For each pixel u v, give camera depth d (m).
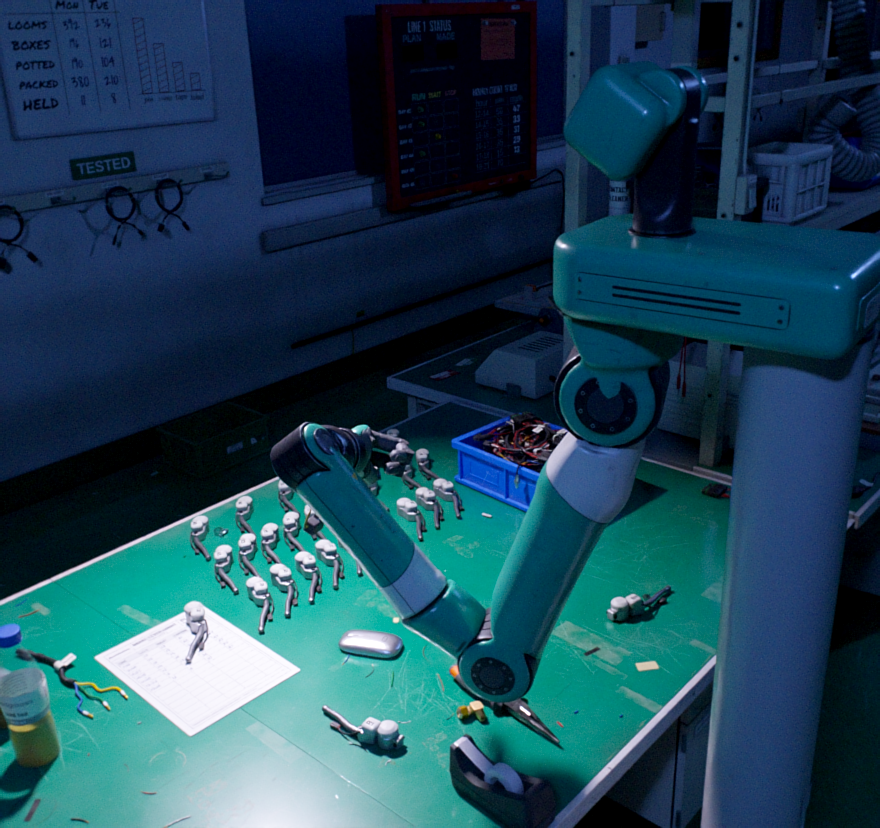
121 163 3.926
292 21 4.493
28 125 3.605
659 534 2.011
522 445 2.183
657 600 1.788
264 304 4.657
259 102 4.460
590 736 1.460
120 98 3.851
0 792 1.390
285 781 1.393
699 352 2.443
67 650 1.701
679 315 0.916
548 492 1.129
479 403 2.712
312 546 2.009
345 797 1.361
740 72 1.955
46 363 3.892
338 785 1.383
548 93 6.005
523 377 2.713
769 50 7.977
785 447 0.943
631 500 2.153
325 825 1.315
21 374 3.824
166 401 4.366
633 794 1.889
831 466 0.945
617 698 1.538
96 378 4.075
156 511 3.887
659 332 1.010
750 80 1.963
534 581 1.179
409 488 2.235
